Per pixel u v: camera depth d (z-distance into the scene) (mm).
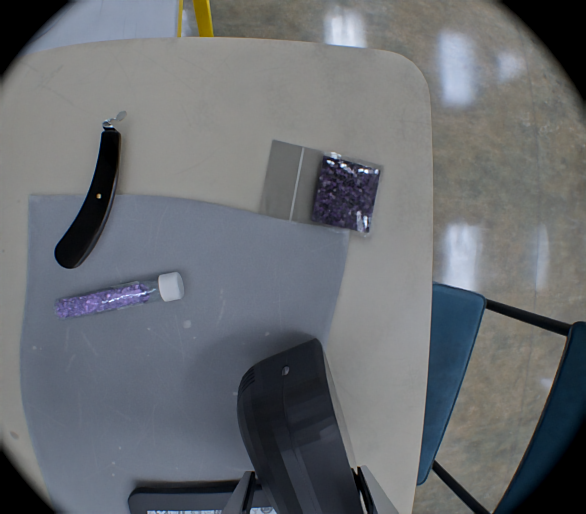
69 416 176
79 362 174
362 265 197
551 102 1039
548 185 1059
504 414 1111
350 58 185
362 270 197
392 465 213
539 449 354
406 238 200
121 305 167
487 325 1061
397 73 190
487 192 1019
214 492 181
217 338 185
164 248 176
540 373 1123
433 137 975
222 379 188
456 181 999
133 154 172
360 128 190
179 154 176
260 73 179
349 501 122
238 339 187
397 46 935
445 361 518
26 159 163
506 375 1094
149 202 173
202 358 185
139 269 175
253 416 129
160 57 170
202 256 180
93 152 169
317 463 118
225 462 192
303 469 118
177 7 303
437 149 980
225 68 176
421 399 211
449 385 524
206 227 179
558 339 1124
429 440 528
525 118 1023
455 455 1092
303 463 117
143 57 168
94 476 180
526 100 1020
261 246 184
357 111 189
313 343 172
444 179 992
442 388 522
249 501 134
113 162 162
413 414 211
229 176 181
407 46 939
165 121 173
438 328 511
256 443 125
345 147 189
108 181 163
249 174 183
